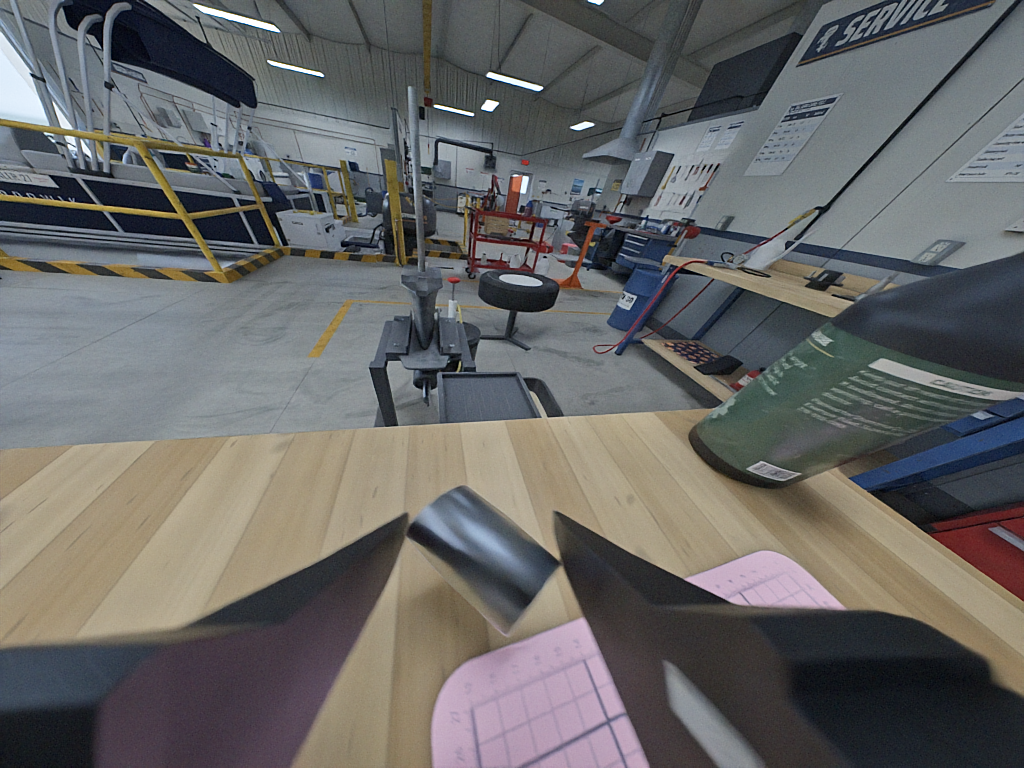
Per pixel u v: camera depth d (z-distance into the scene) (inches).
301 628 2.05
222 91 124.60
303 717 2.10
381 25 264.54
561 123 390.65
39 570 4.95
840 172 58.42
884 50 52.37
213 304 78.15
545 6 180.13
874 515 8.57
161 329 64.45
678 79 217.72
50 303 67.25
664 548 6.81
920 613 6.36
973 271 5.18
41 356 51.82
